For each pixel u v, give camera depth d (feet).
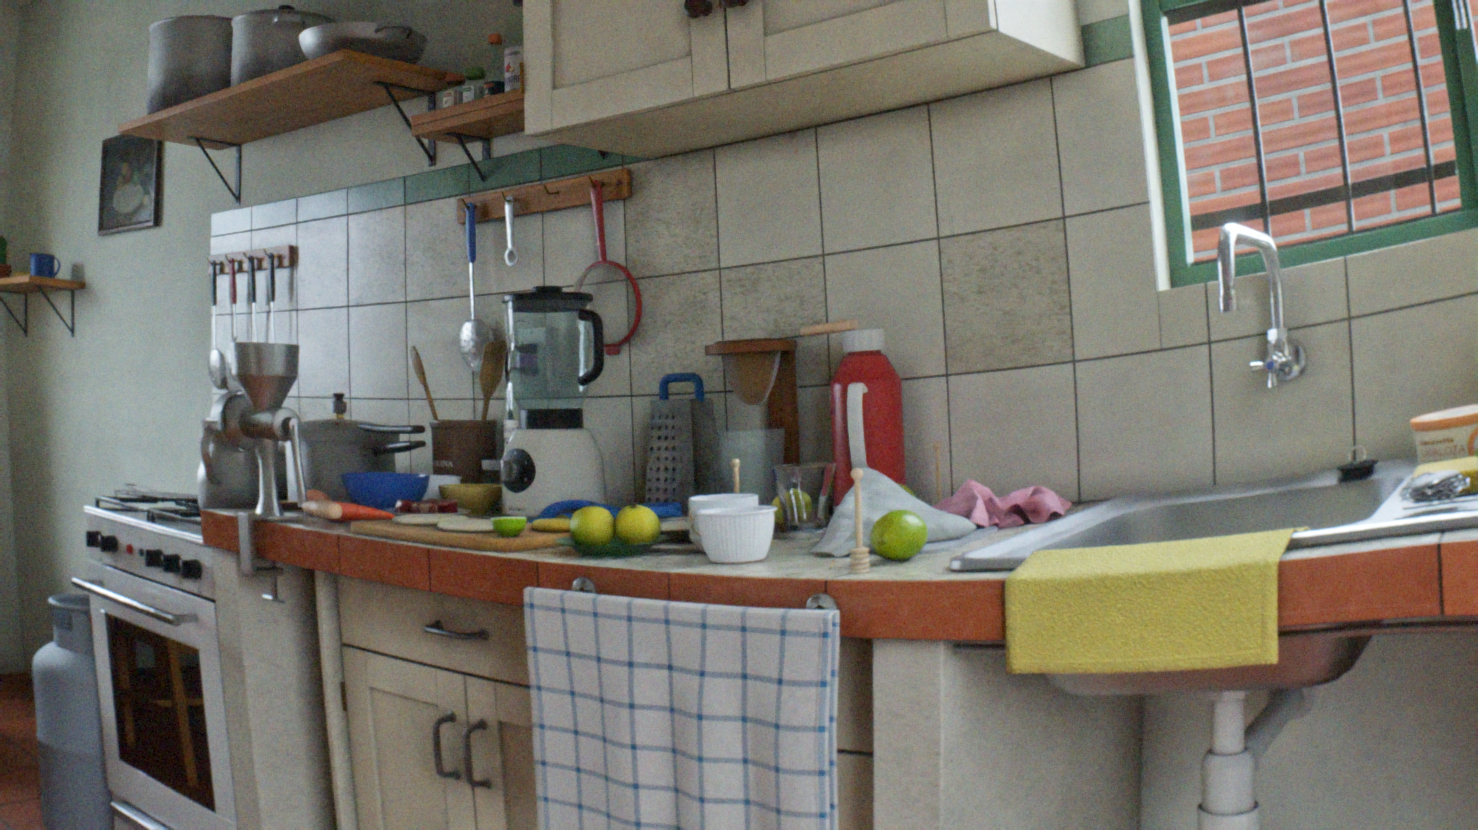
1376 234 4.797
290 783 5.845
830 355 6.292
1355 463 4.202
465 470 7.269
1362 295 4.617
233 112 9.137
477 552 4.937
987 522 4.690
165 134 9.837
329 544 5.502
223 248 10.124
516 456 6.364
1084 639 3.215
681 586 4.209
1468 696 3.900
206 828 5.968
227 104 8.895
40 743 7.100
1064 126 5.732
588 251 7.491
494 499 6.648
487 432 7.415
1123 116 5.546
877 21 5.373
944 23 5.160
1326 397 4.614
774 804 3.541
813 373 6.332
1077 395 5.390
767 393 6.119
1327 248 4.940
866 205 6.345
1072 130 5.701
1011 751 3.797
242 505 6.808
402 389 8.335
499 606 5.167
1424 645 4.049
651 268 7.159
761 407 6.489
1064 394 5.434
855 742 3.940
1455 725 3.905
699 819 3.677
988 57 5.453
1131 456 5.144
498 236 8.010
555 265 7.641
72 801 6.848
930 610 3.586
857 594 3.765
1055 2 5.590
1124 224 5.433
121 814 6.468
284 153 9.808
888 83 5.816
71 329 11.910
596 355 6.468
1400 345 4.446
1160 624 3.077
